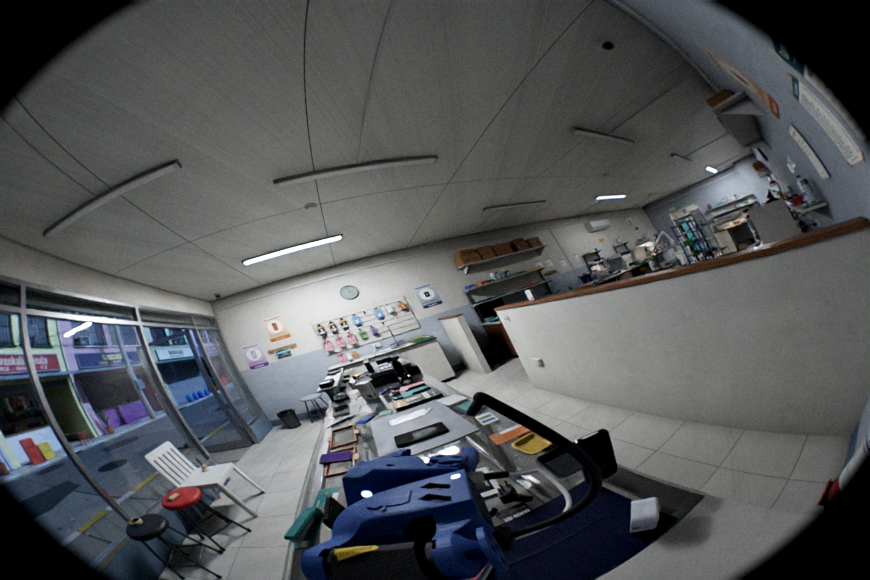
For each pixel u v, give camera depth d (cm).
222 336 349.5
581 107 131.5
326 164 152.4
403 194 239.9
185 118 62.1
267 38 36.1
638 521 11.3
